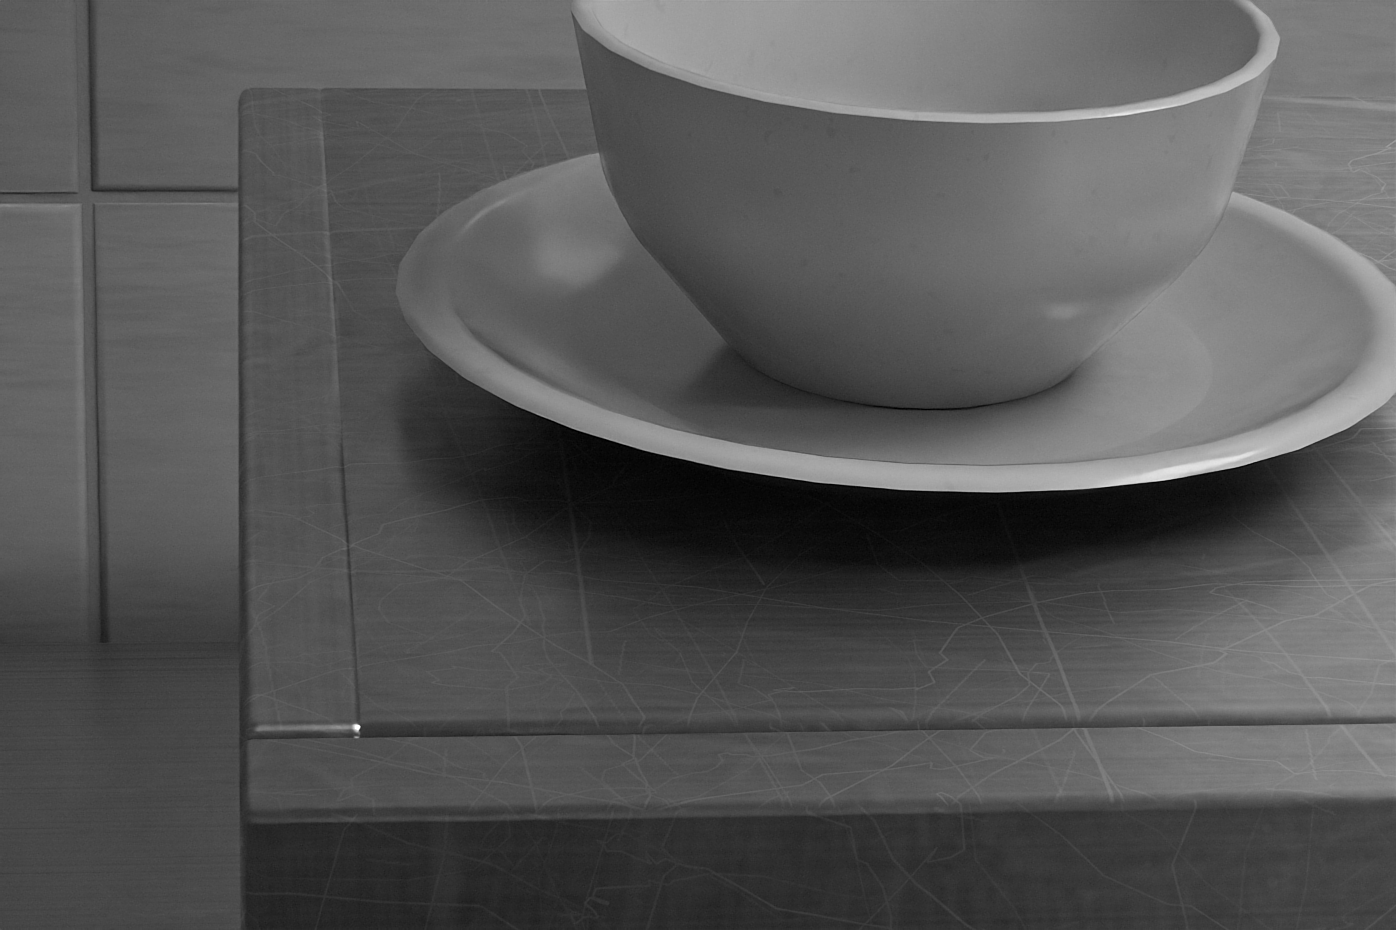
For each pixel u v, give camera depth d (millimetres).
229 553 1282
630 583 670
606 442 726
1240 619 669
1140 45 779
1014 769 614
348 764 604
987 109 798
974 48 797
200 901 1118
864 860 605
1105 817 607
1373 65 1266
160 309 1247
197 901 1118
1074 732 626
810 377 731
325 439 721
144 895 1120
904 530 696
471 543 682
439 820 593
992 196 688
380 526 687
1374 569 690
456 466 713
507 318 751
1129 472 679
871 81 799
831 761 613
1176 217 712
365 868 594
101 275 1240
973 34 797
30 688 1236
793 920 607
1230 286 792
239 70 1220
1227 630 664
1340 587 683
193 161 1230
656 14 769
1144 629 663
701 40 780
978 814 604
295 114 893
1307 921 619
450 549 679
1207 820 609
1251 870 614
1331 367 741
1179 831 610
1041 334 715
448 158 870
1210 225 727
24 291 1239
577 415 690
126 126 1222
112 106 1219
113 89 1217
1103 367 759
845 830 602
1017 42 794
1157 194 703
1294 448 696
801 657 647
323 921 597
